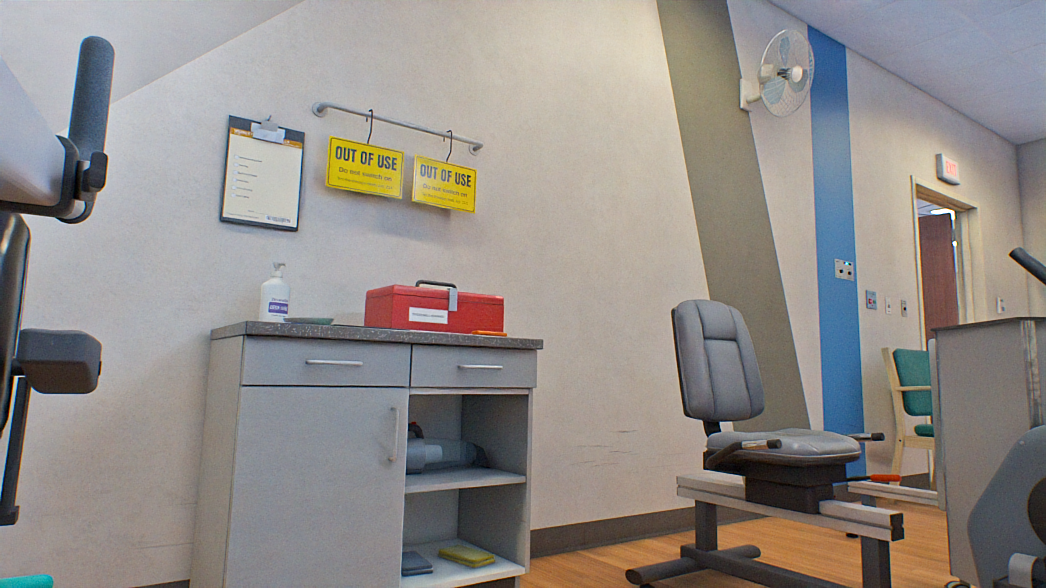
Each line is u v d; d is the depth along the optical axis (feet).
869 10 12.624
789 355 11.648
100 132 2.649
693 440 9.962
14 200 1.380
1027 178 19.143
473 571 6.142
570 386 8.670
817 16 12.872
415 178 7.379
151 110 6.089
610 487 8.900
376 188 7.108
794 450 5.976
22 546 5.234
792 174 12.294
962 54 14.219
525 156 8.616
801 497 6.222
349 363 5.302
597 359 8.995
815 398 11.993
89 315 5.649
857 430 12.721
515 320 8.259
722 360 7.280
